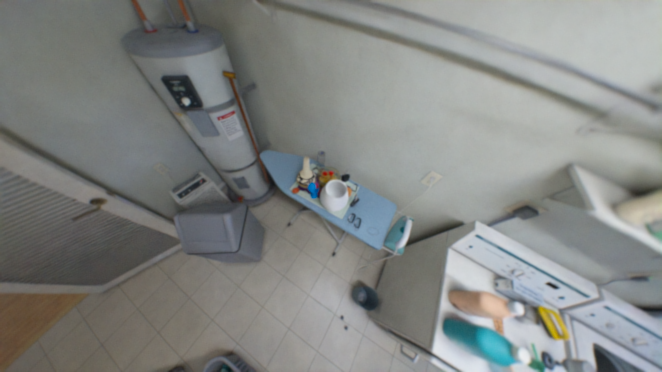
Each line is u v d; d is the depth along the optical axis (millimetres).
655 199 350
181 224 908
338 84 815
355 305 1451
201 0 861
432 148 792
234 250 1013
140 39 655
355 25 606
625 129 416
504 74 490
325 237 1773
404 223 946
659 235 375
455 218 1031
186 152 1386
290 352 1223
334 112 951
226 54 866
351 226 958
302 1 312
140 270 1373
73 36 646
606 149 467
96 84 781
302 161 1201
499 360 495
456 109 627
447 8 457
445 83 589
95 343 1088
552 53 408
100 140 896
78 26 643
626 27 313
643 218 374
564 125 489
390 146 914
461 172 797
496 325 709
